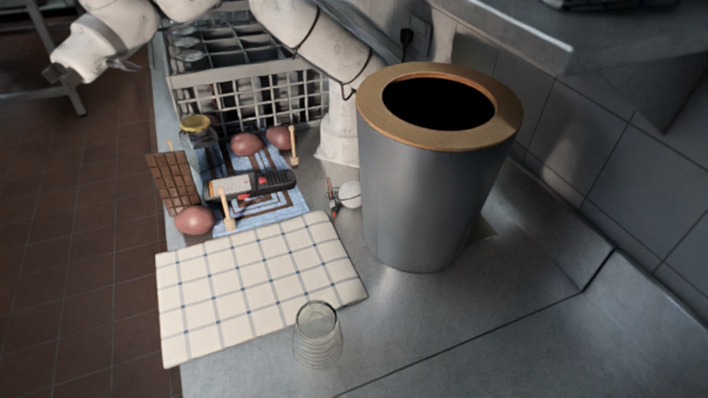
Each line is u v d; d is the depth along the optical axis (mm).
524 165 791
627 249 627
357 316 663
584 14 368
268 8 634
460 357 615
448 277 728
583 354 624
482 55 831
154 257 1861
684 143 513
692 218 526
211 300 669
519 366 607
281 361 601
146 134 2611
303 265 730
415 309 676
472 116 707
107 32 555
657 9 392
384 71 651
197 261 727
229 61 1080
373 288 705
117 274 1782
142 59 3468
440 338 638
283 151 1000
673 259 562
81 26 544
